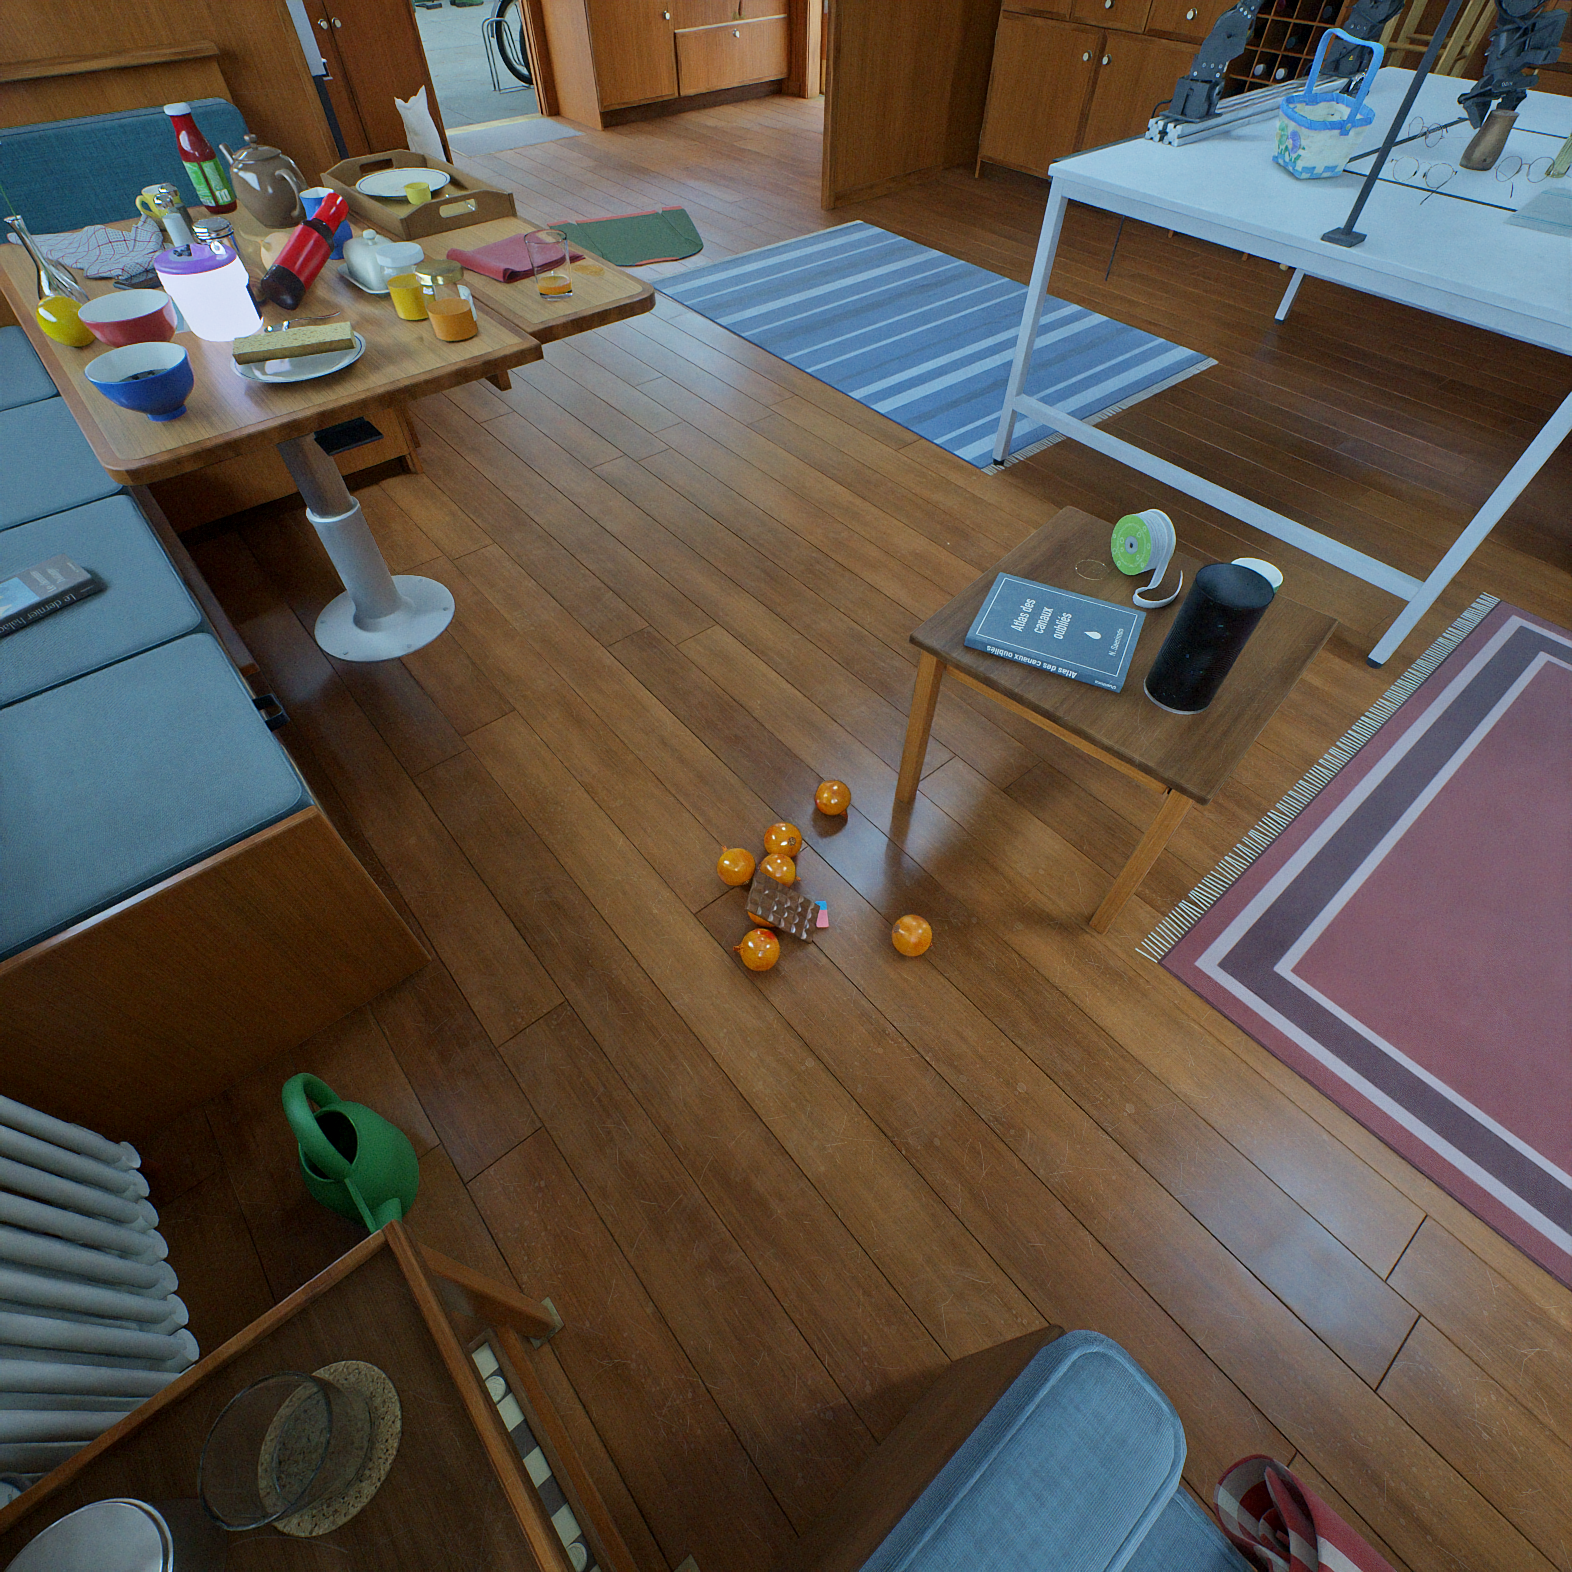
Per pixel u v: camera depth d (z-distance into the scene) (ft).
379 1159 3.629
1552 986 4.593
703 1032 4.435
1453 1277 3.707
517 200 13.371
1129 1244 3.790
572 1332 3.573
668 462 8.181
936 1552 1.716
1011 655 4.166
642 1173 3.984
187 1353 3.069
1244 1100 4.207
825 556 7.181
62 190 6.262
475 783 5.543
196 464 3.678
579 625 6.589
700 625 6.591
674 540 7.334
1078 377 9.336
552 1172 3.986
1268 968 4.662
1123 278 11.258
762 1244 3.790
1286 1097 4.224
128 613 4.322
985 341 9.942
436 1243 3.791
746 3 16.345
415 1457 1.914
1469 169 6.165
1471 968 4.663
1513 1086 4.239
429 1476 1.893
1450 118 7.117
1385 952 4.727
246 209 5.278
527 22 15.710
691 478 7.991
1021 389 7.554
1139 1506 1.768
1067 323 10.277
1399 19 10.303
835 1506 2.980
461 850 5.203
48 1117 3.133
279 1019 4.169
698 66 16.427
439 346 4.308
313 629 6.556
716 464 8.157
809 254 11.793
